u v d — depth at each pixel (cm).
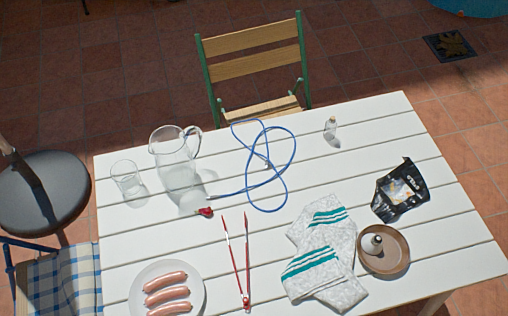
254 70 177.0
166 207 131.7
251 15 295.0
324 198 132.3
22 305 142.2
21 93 256.7
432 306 155.8
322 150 143.0
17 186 211.4
